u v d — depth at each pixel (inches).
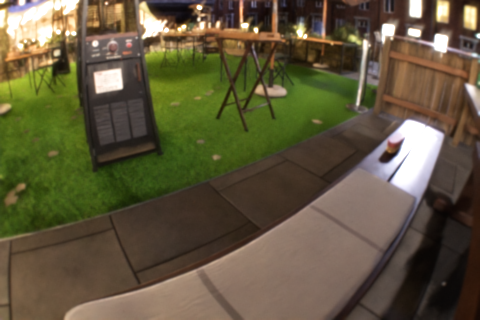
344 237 16.90
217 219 43.46
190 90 131.86
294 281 13.52
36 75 208.48
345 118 95.50
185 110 101.51
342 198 21.85
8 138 68.98
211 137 77.33
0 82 190.74
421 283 22.66
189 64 221.91
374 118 95.83
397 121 92.79
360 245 15.73
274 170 59.56
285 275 14.11
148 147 63.39
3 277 21.39
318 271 14.06
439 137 35.91
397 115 92.50
